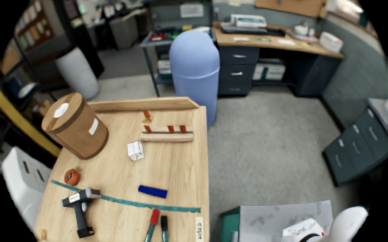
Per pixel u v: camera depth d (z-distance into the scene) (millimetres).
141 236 361
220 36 1489
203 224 387
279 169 1277
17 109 849
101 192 459
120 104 720
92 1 3926
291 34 1562
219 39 1418
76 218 347
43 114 1261
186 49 988
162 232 359
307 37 1447
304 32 1437
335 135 1443
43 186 599
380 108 581
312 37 1460
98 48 4342
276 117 1734
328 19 1382
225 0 1523
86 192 385
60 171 508
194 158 550
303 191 1086
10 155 524
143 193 462
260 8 1552
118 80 2589
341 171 940
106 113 754
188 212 416
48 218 350
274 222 430
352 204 841
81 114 460
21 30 1374
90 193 388
